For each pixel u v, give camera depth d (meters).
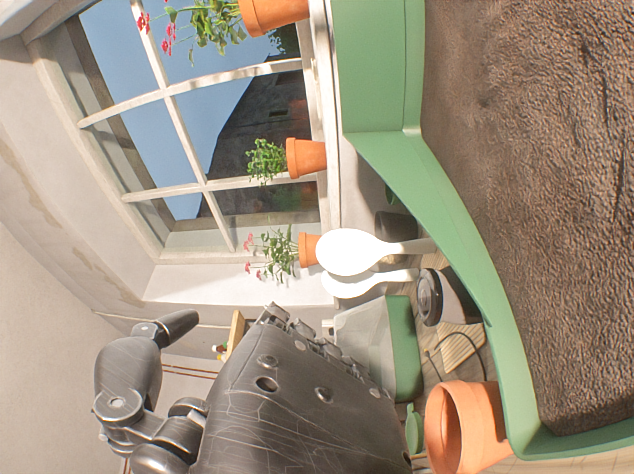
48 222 0.776
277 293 1.062
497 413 0.130
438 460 0.165
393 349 0.494
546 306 0.113
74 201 0.790
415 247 0.411
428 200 0.241
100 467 1.044
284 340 0.095
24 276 0.939
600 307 0.065
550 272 0.112
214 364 1.753
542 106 0.103
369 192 0.588
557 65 0.078
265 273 0.864
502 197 0.164
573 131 0.081
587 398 0.058
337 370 0.098
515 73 0.117
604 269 0.067
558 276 0.104
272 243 0.899
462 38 0.172
